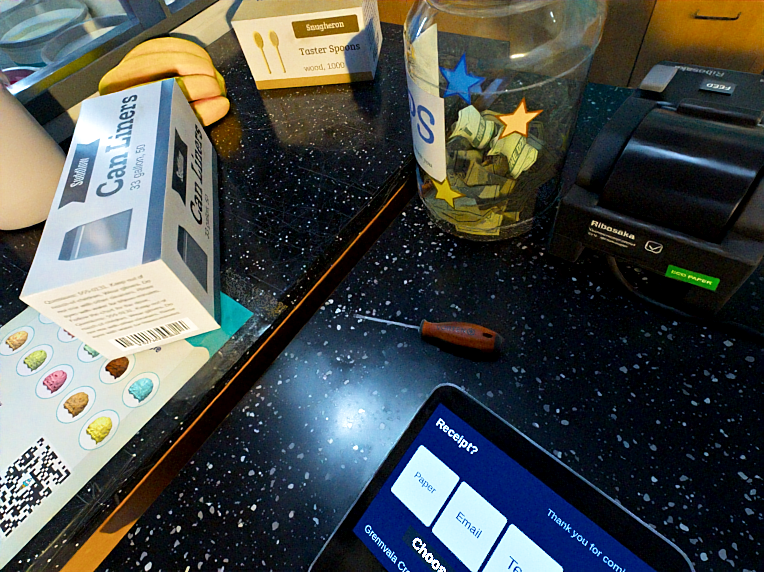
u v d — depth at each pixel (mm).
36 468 394
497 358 419
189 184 482
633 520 289
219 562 358
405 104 632
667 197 362
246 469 396
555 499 305
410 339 445
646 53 1575
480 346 407
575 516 298
